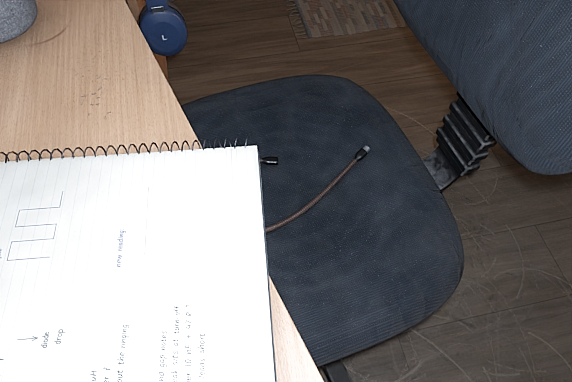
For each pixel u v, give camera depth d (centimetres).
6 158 35.6
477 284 110.9
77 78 41.9
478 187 125.9
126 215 33.5
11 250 31.8
